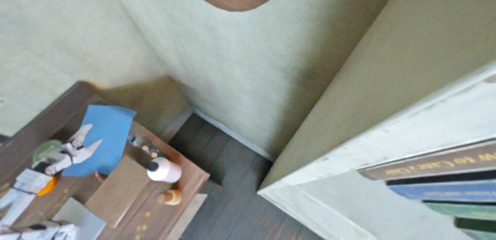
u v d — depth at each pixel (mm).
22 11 583
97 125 815
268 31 466
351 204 290
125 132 797
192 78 1072
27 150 763
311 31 397
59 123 811
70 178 733
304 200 636
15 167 759
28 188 485
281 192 648
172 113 1540
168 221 662
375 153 94
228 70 750
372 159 100
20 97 680
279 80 608
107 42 830
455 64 53
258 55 566
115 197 666
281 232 1385
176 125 1660
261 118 966
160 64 1160
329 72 460
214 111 1383
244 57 615
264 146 1379
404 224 277
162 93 1312
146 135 790
